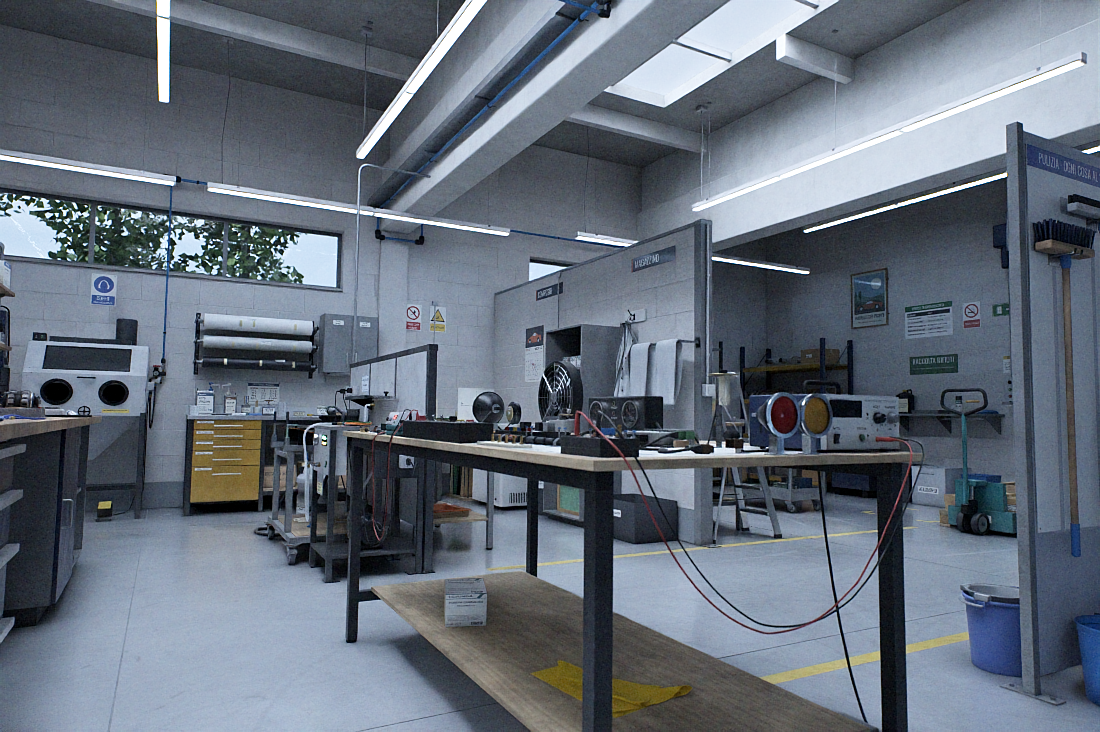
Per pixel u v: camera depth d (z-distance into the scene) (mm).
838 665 2695
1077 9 5142
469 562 4466
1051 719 2248
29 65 6500
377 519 4786
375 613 3305
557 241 9103
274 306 7403
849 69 6757
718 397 1817
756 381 10665
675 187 9140
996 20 5641
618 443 1320
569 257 9179
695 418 5262
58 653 2731
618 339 6133
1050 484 2539
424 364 4296
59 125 6585
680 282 5495
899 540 1679
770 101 7708
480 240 8579
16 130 6428
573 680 1865
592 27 4015
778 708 1756
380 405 4414
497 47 5215
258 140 7412
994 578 4242
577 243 9249
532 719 1671
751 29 6545
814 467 1874
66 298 6540
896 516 1678
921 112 6067
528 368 7739
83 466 4310
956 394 8196
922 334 8587
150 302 6862
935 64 6073
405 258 8051
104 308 6678
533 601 2725
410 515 4409
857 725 1667
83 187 6651
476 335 8491
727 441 1532
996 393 7808
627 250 6155
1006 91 4963
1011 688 2484
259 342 7042
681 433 1640
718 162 8435
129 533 5391
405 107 7600
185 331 6993
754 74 7110
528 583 3014
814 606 3536
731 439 1514
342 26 6333
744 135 8068
